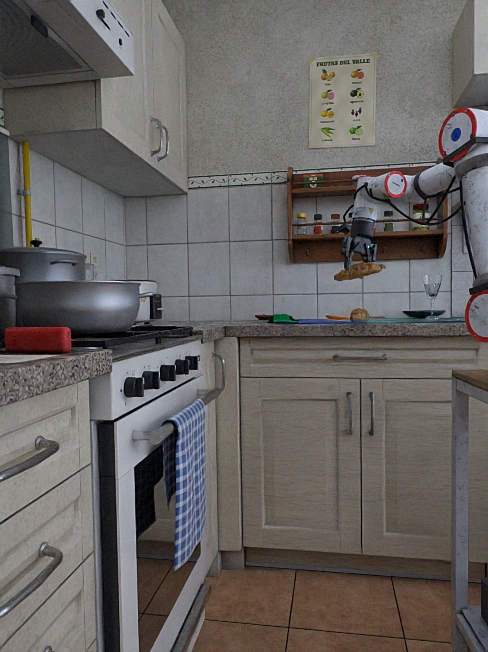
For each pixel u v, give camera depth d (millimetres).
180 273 2397
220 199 2347
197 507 1104
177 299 2406
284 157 2291
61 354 758
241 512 1798
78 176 1985
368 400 1702
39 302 918
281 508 1772
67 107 1494
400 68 2188
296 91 2269
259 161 2312
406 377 1677
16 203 1592
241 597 1662
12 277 1090
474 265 1200
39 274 1236
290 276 2307
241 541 1793
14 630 640
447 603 1611
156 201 2402
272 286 2325
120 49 1346
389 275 2231
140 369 984
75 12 1129
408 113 2190
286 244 2304
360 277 1660
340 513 1736
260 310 2338
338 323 1762
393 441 1697
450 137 1171
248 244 2334
